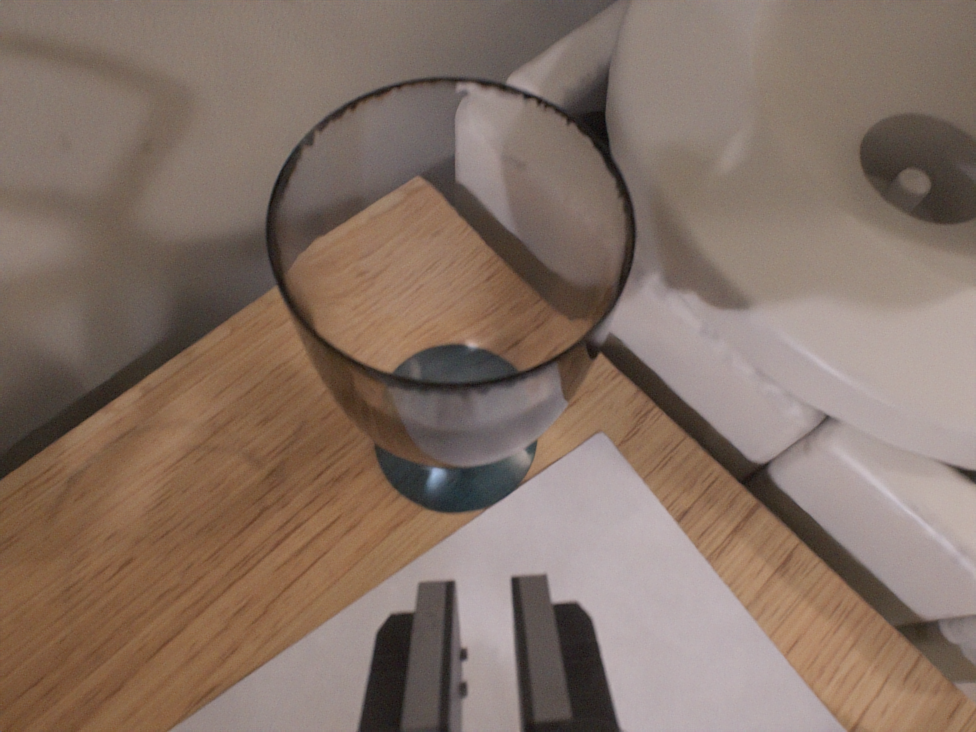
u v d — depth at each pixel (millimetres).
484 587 269
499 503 281
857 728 257
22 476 279
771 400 268
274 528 275
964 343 244
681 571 275
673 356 299
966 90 341
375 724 106
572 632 123
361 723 106
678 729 254
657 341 301
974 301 249
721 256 256
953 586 255
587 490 286
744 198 264
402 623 127
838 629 270
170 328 345
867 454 256
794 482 291
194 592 265
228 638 259
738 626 269
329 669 256
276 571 269
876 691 262
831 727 255
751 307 251
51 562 267
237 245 337
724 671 262
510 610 266
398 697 111
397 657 119
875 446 257
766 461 304
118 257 290
